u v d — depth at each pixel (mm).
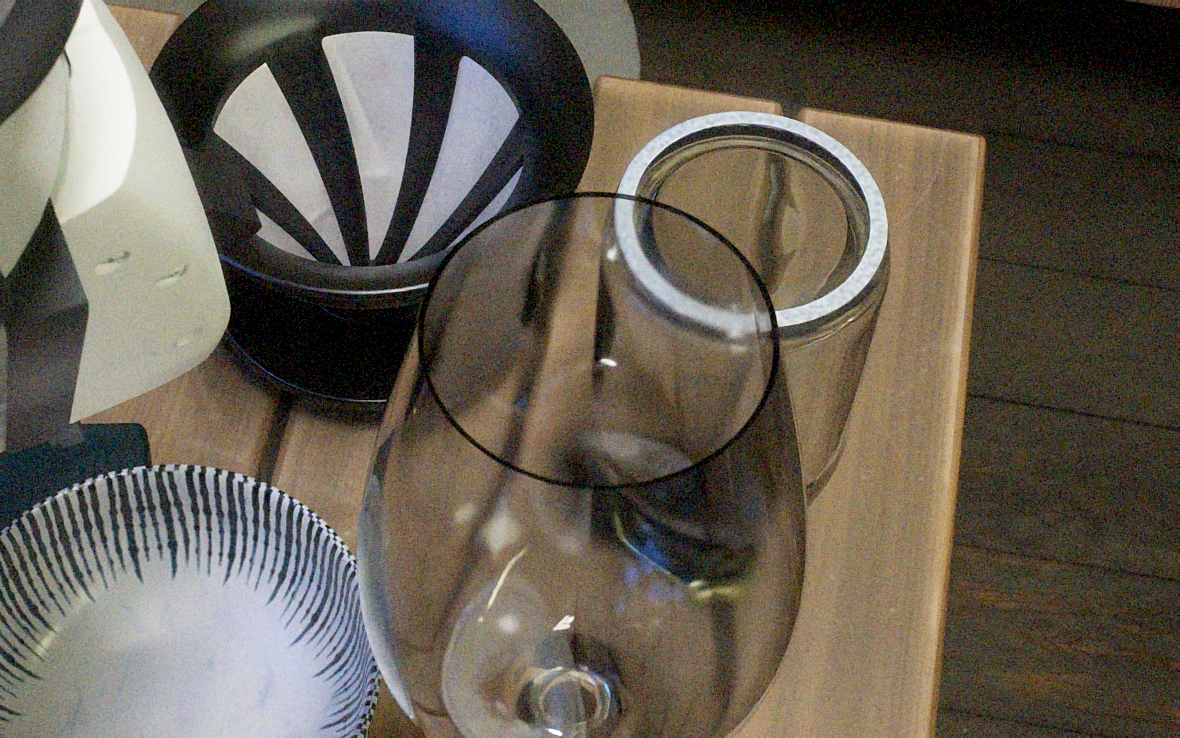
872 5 1950
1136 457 1691
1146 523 1658
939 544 593
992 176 1844
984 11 1949
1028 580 1630
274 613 566
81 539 559
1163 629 1608
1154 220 1820
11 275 286
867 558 590
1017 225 1815
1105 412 1714
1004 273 1788
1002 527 1655
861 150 669
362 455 607
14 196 265
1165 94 1898
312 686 557
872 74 1905
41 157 272
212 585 570
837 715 564
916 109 1884
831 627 578
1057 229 1814
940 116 1880
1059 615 1614
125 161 296
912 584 586
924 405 617
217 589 570
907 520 597
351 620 546
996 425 1706
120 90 298
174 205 317
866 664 572
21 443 377
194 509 561
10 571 546
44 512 545
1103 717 1569
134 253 316
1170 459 1690
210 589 571
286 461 605
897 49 1922
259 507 553
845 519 597
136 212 305
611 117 674
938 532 596
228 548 567
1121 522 1659
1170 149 1864
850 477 604
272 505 550
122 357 358
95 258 309
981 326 1758
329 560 545
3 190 260
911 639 577
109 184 296
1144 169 1851
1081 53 1923
